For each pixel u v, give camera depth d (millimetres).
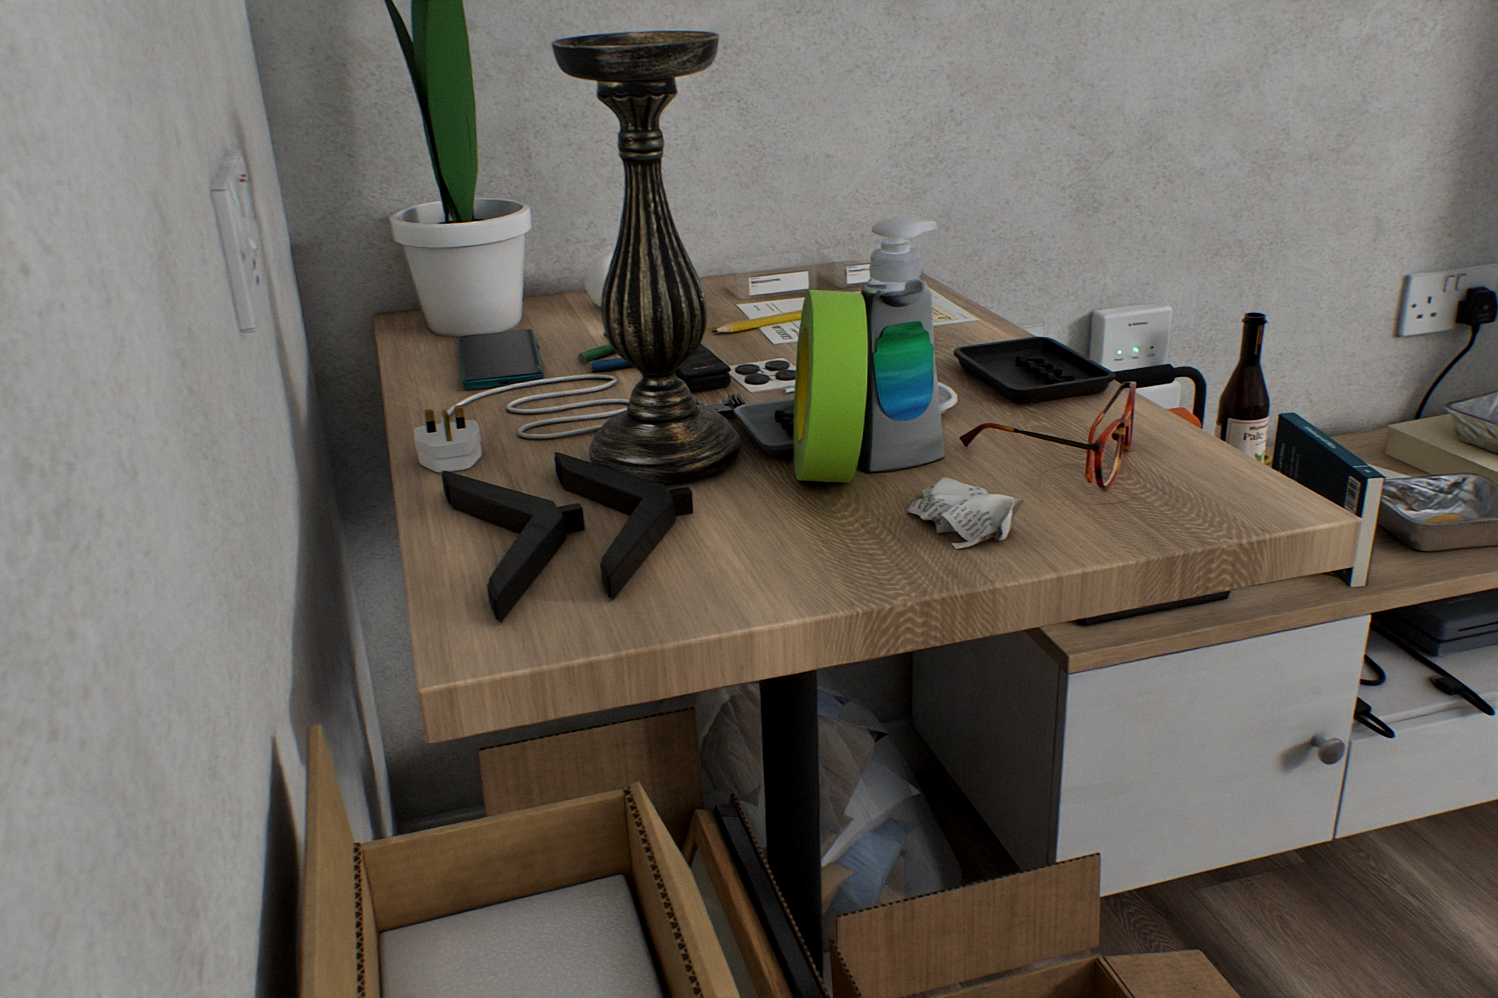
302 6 1273
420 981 656
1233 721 1418
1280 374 1777
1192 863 1486
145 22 597
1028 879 1212
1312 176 1671
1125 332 1646
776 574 805
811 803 1161
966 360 1124
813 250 1518
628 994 639
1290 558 839
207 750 469
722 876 1090
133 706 369
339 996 526
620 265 904
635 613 767
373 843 677
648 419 946
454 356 1246
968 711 1594
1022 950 1242
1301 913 1574
